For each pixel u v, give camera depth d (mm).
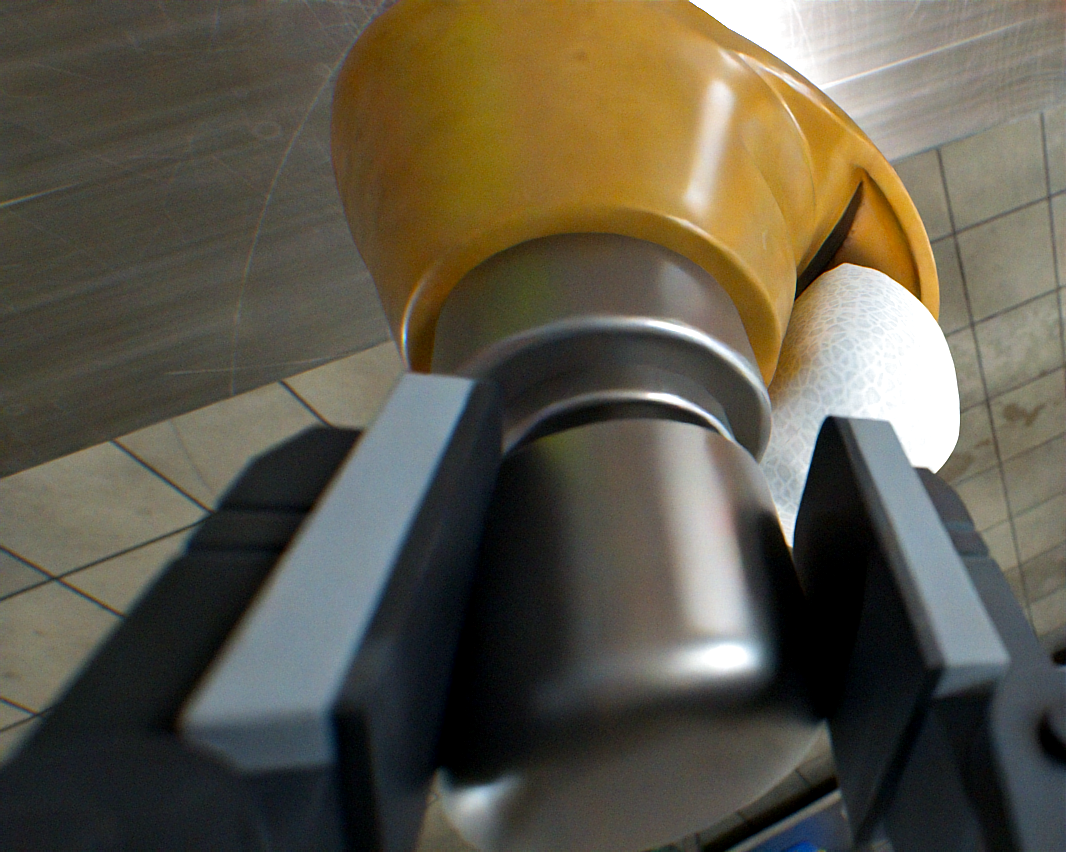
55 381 211
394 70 98
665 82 104
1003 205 1252
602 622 52
